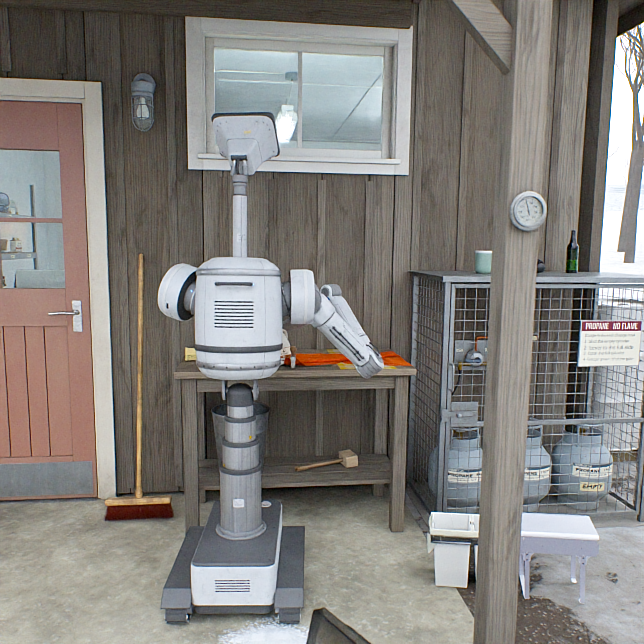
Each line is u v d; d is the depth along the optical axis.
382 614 2.212
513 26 1.581
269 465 3.052
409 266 3.232
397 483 2.816
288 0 2.931
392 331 3.269
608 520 2.988
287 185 3.095
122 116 2.946
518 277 1.653
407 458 3.354
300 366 2.734
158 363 3.136
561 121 3.227
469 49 3.109
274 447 3.267
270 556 2.147
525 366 1.691
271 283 2.134
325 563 2.562
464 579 2.375
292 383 2.700
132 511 2.923
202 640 2.055
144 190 3.012
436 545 2.377
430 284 3.259
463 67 3.125
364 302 3.221
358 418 3.312
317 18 2.959
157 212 3.034
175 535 2.793
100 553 2.623
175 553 2.631
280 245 3.132
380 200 3.165
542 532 2.273
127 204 3.011
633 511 2.960
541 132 1.606
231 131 2.228
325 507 3.110
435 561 2.389
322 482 2.835
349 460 3.012
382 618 2.189
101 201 2.970
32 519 2.937
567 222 3.308
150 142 2.985
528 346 1.684
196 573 2.094
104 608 2.229
